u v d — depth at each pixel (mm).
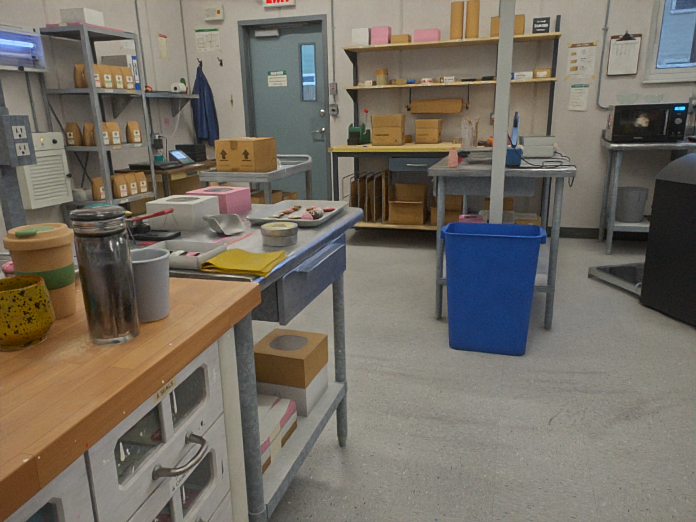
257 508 1343
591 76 4730
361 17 5184
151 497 752
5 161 1279
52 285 836
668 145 4145
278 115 5806
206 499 905
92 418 593
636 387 2433
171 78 5626
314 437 1688
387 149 4648
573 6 4640
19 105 3981
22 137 1293
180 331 797
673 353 2751
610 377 2524
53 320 776
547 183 4226
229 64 5714
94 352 736
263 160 3333
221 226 1559
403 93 5246
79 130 4256
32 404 609
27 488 515
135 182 4549
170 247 1326
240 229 1514
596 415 2223
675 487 1812
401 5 5047
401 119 4911
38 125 4139
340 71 5377
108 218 715
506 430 2131
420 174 5398
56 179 4080
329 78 5428
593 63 4700
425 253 4711
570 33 4696
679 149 4355
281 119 5807
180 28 5729
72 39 4402
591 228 5044
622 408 2270
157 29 5380
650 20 4505
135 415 707
